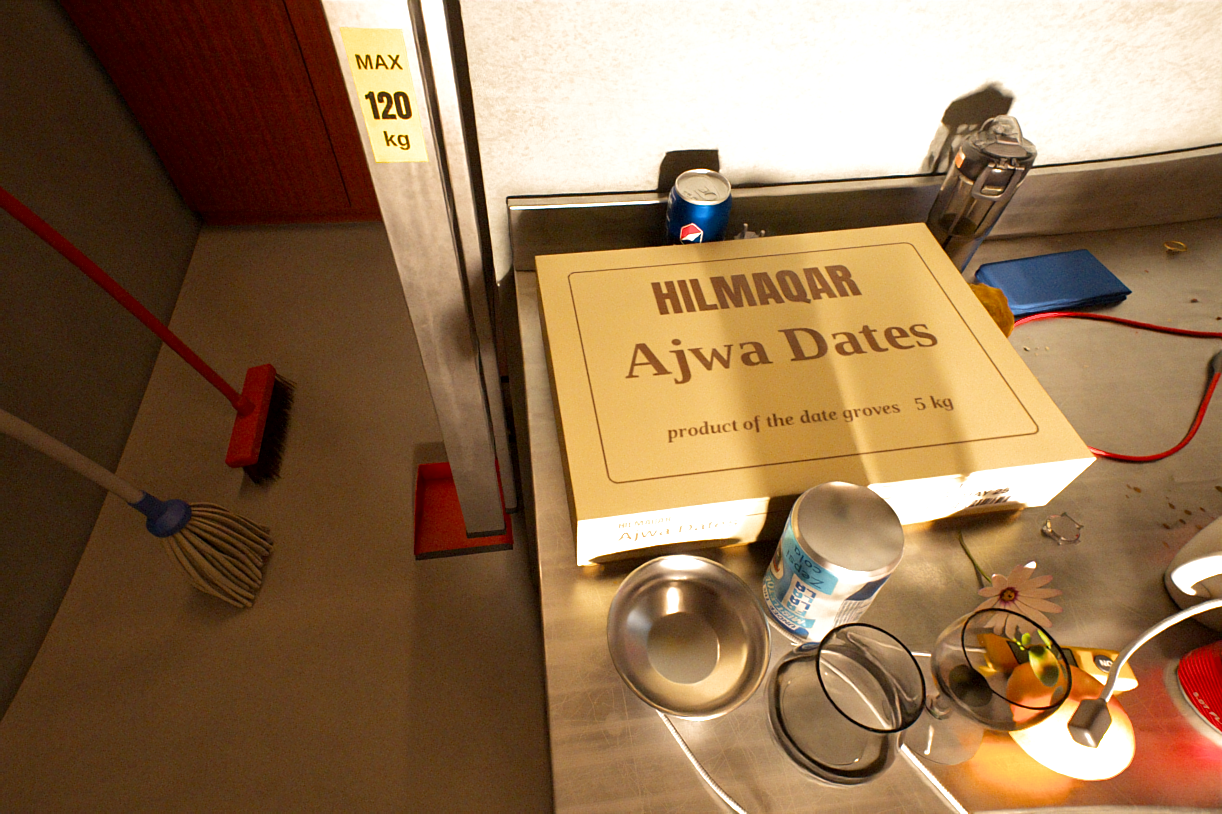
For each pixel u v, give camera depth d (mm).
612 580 523
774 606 494
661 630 500
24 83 1468
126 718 1259
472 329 984
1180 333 713
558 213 683
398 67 620
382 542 1476
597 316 580
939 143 706
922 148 708
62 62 1584
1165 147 758
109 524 1480
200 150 1847
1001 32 629
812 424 519
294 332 1834
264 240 2050
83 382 1481
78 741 1240
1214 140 763
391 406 1700
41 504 1345
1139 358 691
